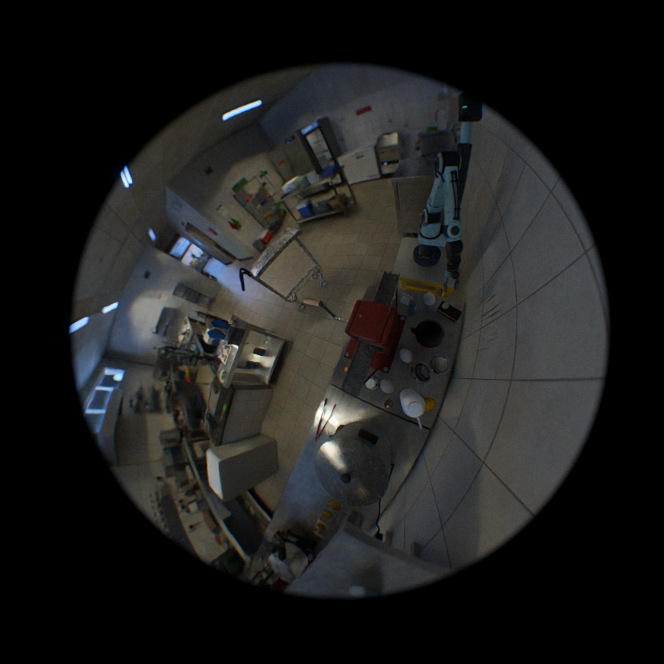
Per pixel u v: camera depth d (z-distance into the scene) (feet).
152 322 9.411
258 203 10.577
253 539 2.865
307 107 4.831
